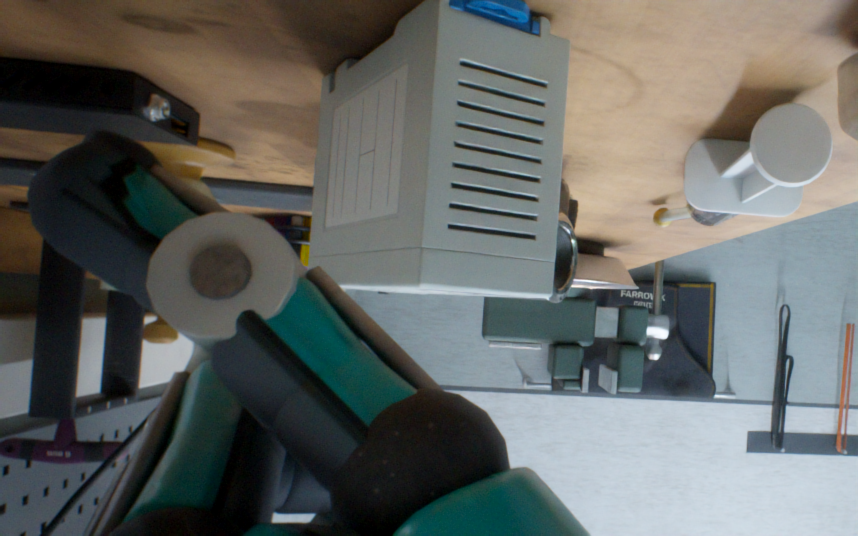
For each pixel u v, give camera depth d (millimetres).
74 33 203
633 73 204
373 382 65
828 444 3036
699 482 2935
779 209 272
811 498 3026
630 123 257
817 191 358
